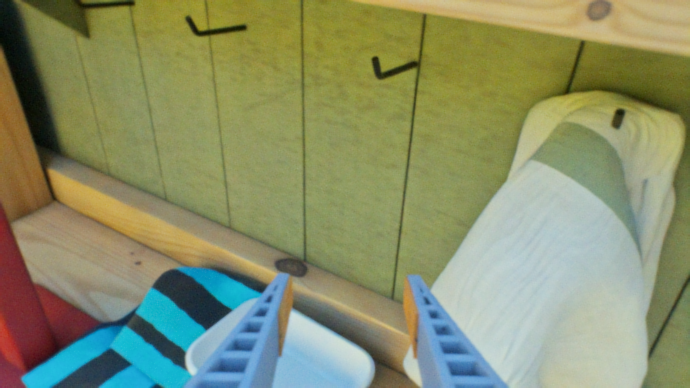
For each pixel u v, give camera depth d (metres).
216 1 0.447
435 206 0.423
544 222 0.267
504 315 0.266
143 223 0.618
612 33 0.142
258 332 0.140
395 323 0.473
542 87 0.335
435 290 0.326
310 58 0.421
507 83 0.346
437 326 0.139
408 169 0.421
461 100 0.368
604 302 0.275
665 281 0.350
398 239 0.462
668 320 0.363
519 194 0.280
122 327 0.514
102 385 0.444
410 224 0.445
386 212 0.453
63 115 0.668
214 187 0.569
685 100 0.296
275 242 0.556
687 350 0.365
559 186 0.267
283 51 0.433
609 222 0.261
